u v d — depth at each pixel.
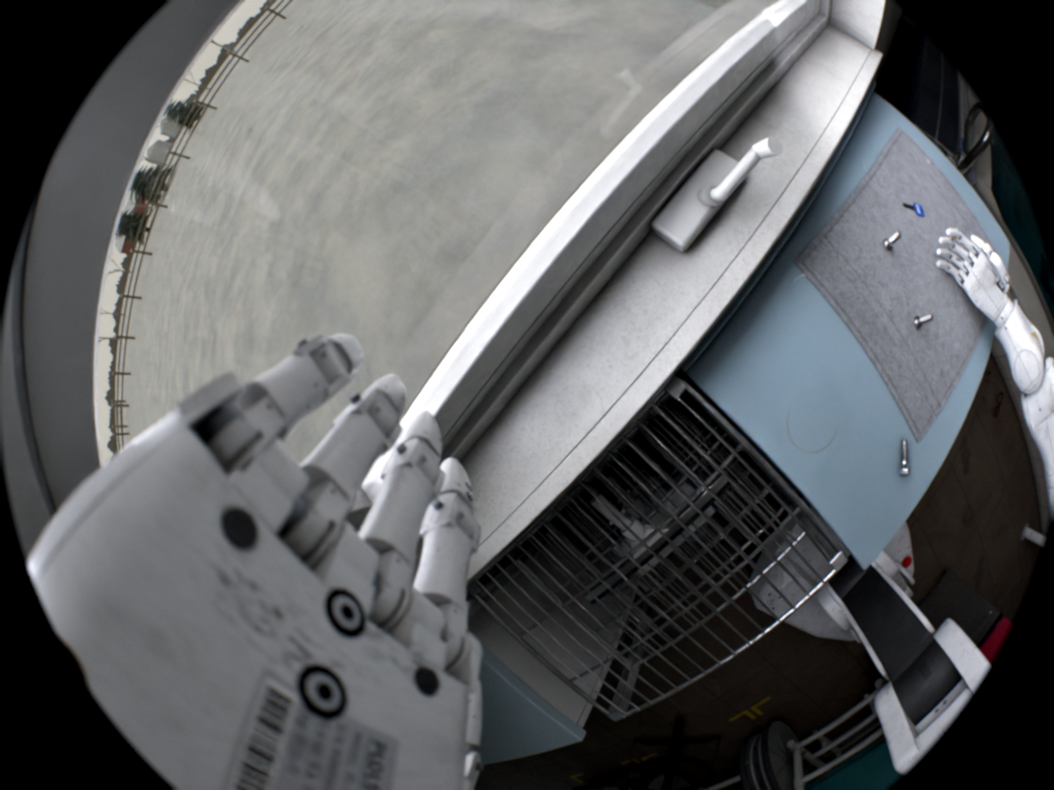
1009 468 0.480
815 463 0.365
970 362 0.237
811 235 0.362
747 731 1.008
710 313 0.355
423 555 0.090
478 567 0.460
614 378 0.396
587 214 0.303
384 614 0.057
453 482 0.120
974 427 0.665
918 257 0.279
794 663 0.986
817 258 0.359
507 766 1.532
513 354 0.395
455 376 0.353
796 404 0.379
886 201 0.295
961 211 0.208
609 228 0.341
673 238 0.348
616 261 0.376
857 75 0.220
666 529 0.582
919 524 0.800
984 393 0.630
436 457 0.115
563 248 0.313
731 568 1.164
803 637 0.992
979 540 0.557
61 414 0.053
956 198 0.209
